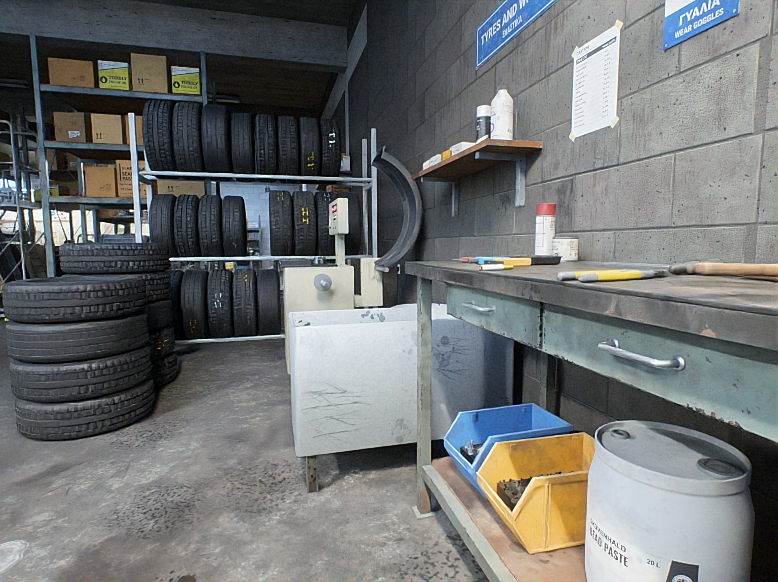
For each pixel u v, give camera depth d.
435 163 2.356
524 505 1.083
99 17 5.059
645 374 0.593
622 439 0.934
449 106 2.618
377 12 4.211
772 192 0.950
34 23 4.907
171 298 3.604
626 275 0.698
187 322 3.648
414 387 1.759
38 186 7.190
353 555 1.368
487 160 1.992
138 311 2.431
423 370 1.513
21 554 1.380
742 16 0.999
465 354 1.804
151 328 2.911
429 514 1.565
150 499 1.673
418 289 1.506
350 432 1.707
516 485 1.259
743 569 0.767
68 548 1.406
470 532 1.185
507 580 1.016
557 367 1.692
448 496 1.355
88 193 4.937
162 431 2.287
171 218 3.588
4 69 7.114
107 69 4.896
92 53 6.539
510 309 0.926
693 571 0.754
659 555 0.773
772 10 0.942
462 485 1.416
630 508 0.803
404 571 1.300
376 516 1.563
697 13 1.098
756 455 0.998
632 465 0.803
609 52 1.385
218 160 3.639
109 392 2.254
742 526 0.756
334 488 1.744
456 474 1.484
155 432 2.276
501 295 0.961
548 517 1.095
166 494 1.708
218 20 5.378
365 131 4.888
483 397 1.844
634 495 0.801
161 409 2.595
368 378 1.706
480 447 1.502
